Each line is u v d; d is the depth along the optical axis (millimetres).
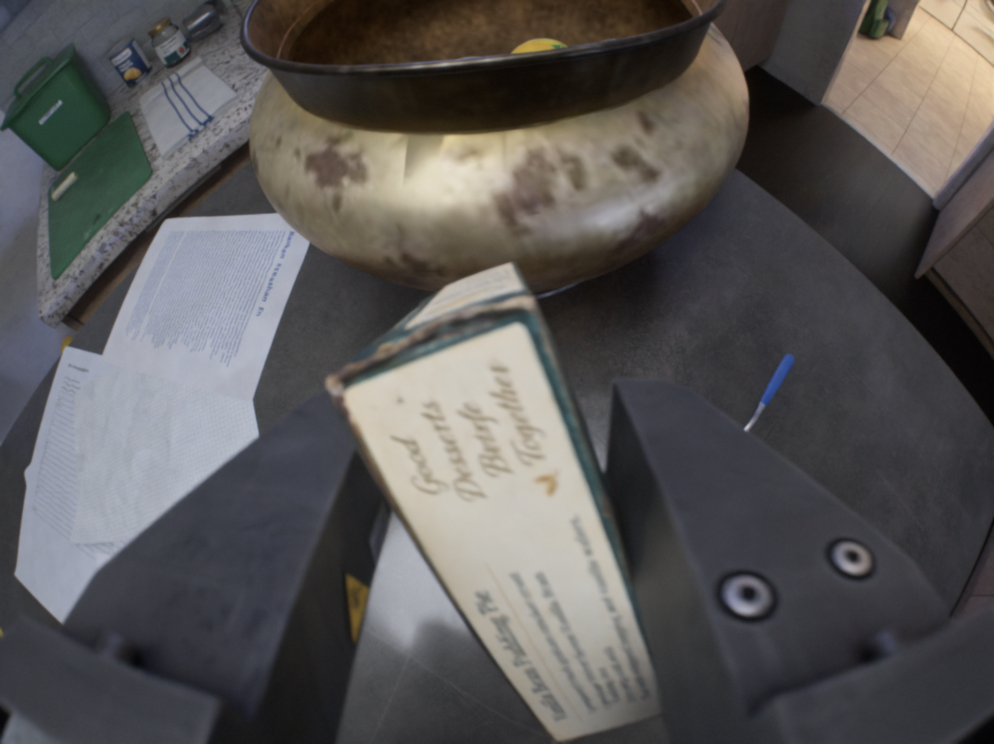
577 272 256
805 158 1606
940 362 360
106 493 375
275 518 58
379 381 69
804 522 54
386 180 218
